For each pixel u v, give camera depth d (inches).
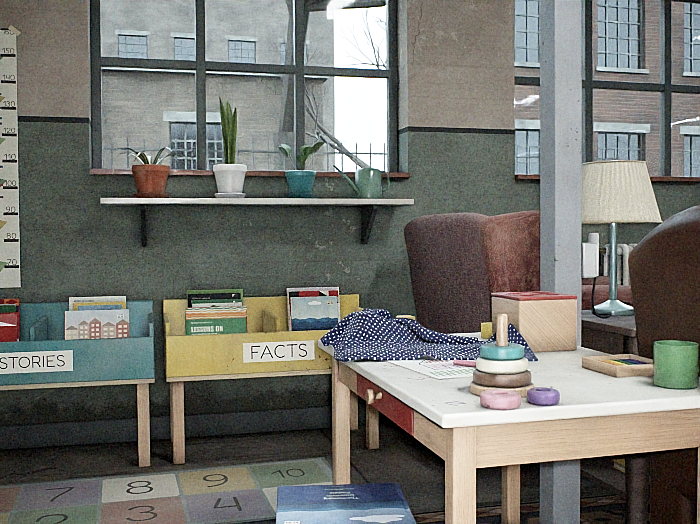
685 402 51.01
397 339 73.51
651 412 52.19
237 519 87.53
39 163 117.70
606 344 81.35
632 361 61.49
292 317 124.21
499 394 48.28
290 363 112.38
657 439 52.38
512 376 51.34
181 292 123.63
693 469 62.83
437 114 133.51
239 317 121.04
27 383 103.48
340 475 79.18
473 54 134.83
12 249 116.99
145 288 122.21
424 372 60.54
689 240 58.64
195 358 108.96
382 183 131.42
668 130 151.46
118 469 107.25
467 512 48.60
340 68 134.70
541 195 82.61
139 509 90.83
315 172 122.67
